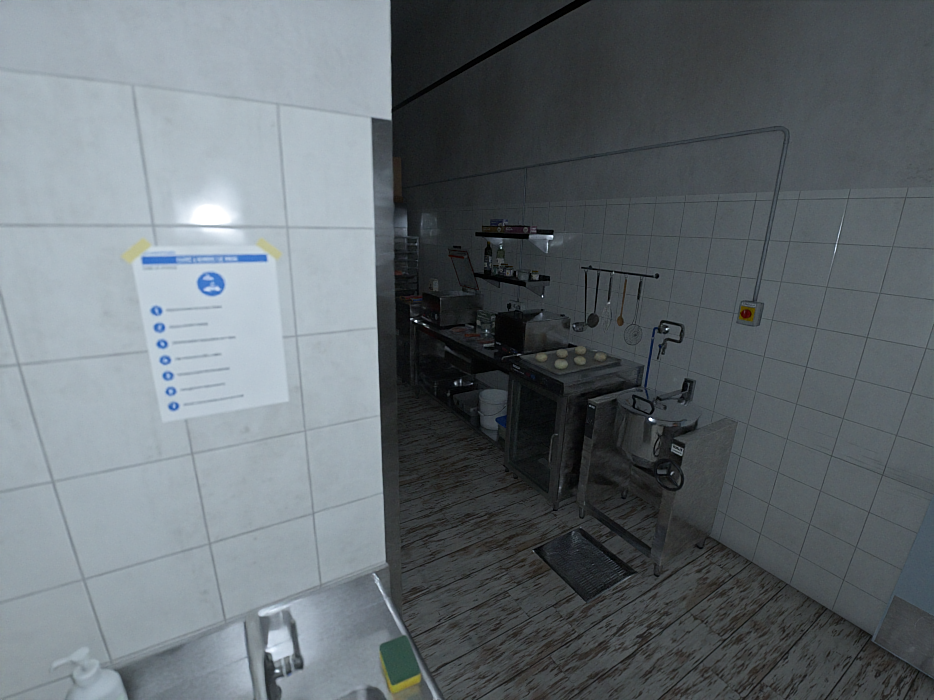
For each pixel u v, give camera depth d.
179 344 0.699
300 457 0.862
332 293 0.812
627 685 1.706
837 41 1.767
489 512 2.783
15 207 0.553
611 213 2.938
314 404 0.849
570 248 3.314
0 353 0.583
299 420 0.841
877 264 1.763
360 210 0.799
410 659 0.870
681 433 2.181
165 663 0.801
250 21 0.636
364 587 1.008
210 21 0.611
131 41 0.571
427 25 4.755
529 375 2.748
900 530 1.793
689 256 2.495
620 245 2.908
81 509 0.683
